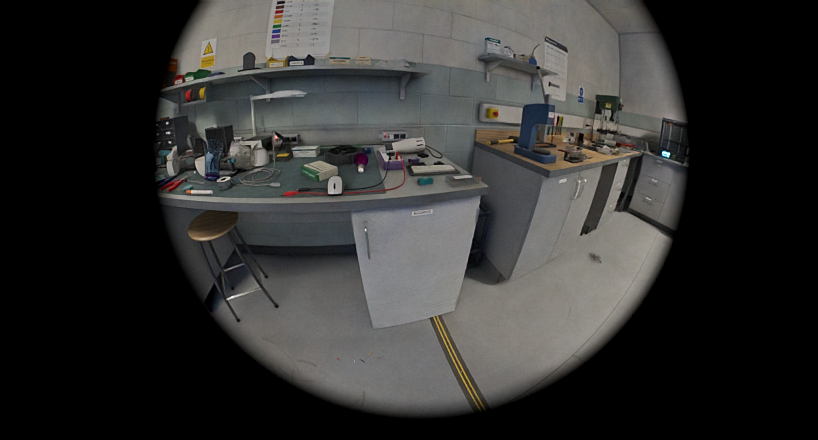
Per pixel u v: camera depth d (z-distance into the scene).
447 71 1.248
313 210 0.467
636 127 1.925
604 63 1.856
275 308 0.745
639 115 1.853
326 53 0.993
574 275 1.053
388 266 0.628
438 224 0.642
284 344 0.548
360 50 1.051
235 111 0.881
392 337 0.745
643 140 1.815
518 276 1.049
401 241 0.615
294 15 0.861
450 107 1.320
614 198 1.422
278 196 0.461
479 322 0.836
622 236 1.330
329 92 1.060
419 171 0.715
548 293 0.958
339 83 1.065
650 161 1.427
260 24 0.800
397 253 0.623
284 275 1.014
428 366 0.587
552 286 1.008
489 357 0.611
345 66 0.831
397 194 0.550
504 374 0.498
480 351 0.653
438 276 0.721
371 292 0.641
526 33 1.361
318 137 1.082
